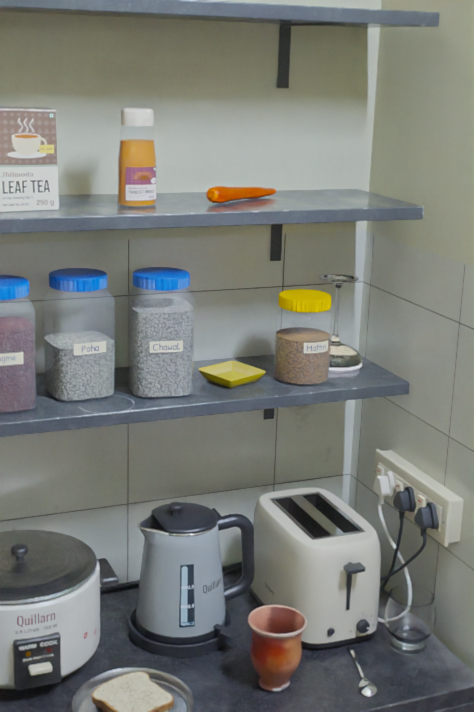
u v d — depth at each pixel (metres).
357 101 1.924
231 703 1.645
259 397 1.744
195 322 1.920
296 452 2.079
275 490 2.084
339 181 1.954
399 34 1.841
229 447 2.018
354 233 1.995
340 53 1.885
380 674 1.735
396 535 1.987
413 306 1.868
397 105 1.865
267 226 1.923
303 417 2.063
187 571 1.744
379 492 1.909
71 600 1.627
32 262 1.775
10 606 1.586
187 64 1.784
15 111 1.529
